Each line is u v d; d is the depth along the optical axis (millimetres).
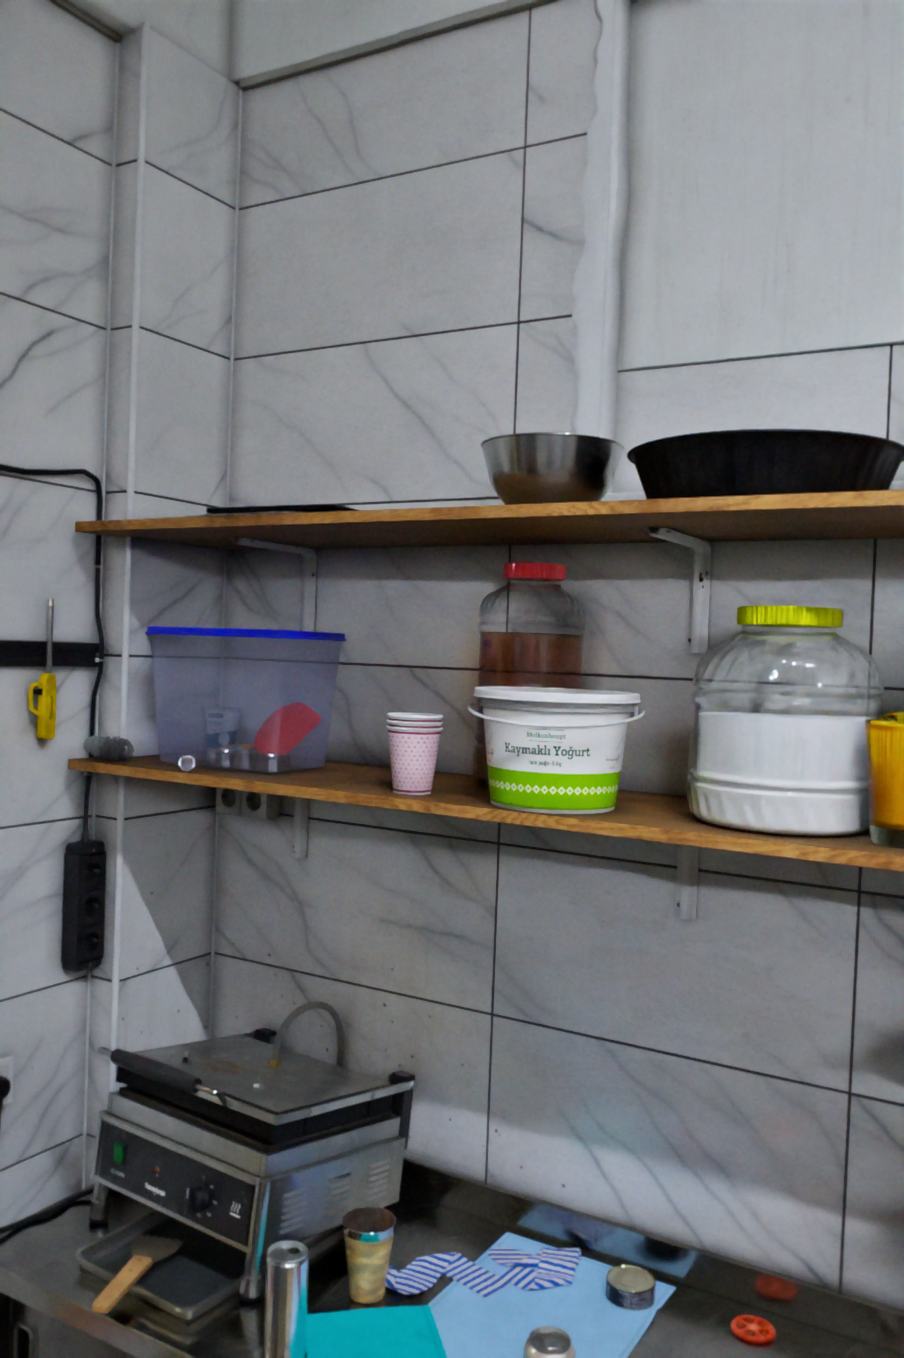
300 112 2184
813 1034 1693
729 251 1813
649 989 1825
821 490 1391
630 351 1898
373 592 2098
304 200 2179
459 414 2004
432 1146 2034
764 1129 1730
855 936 1663
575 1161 1891
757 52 1789
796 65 1759
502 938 1961
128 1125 1870
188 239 2153
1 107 1867
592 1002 1875
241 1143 1748
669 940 1807
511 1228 1937
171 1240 1798
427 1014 2039
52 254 1969
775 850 1369
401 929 2067
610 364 1890
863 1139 1656
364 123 2108
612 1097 1857
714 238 1824
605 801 1561
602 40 1856
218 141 2211
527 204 1935
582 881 1884
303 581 2166
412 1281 1754
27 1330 1820
